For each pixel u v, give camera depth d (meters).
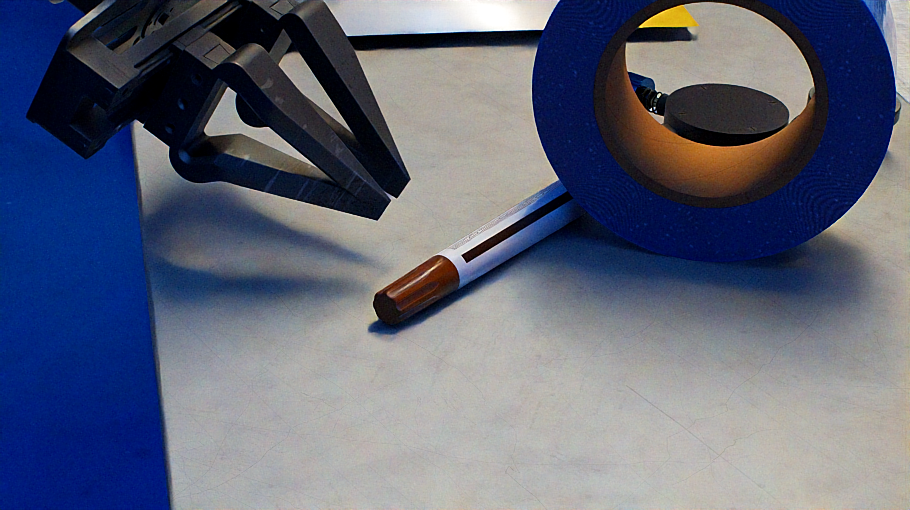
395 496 0.470
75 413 2.077
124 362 2.189
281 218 0.627
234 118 0.712
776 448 0.497
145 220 0.622
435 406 0.513
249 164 0.566
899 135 0.713
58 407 2.088
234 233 0.615
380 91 0.744
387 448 0.492
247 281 0.582
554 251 0.608
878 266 0.604
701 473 0.484
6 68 3.119
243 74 0.541
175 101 0.555
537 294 0.579
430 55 0.786
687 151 0.623
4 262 2.430
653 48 0.802
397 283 0.555
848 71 0.554
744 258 0.598
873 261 0.607
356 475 0.479
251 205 0.636
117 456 1.996
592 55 0.575
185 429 0.498
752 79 0.768
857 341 0.555
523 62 0.780
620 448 0.495
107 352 2.210
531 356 0.541
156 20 0.581
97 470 1.969
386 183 0.595
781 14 0.550
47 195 2.634
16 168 2.722
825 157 0.571
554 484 0.477
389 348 0.543
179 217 0.625
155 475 1.963
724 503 0.471
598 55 0.575
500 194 0.650
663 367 0.537
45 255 2.452
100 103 0.518
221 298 0.570
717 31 0.826
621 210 0.602
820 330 0.561
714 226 0.595
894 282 0.593
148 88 0.562
